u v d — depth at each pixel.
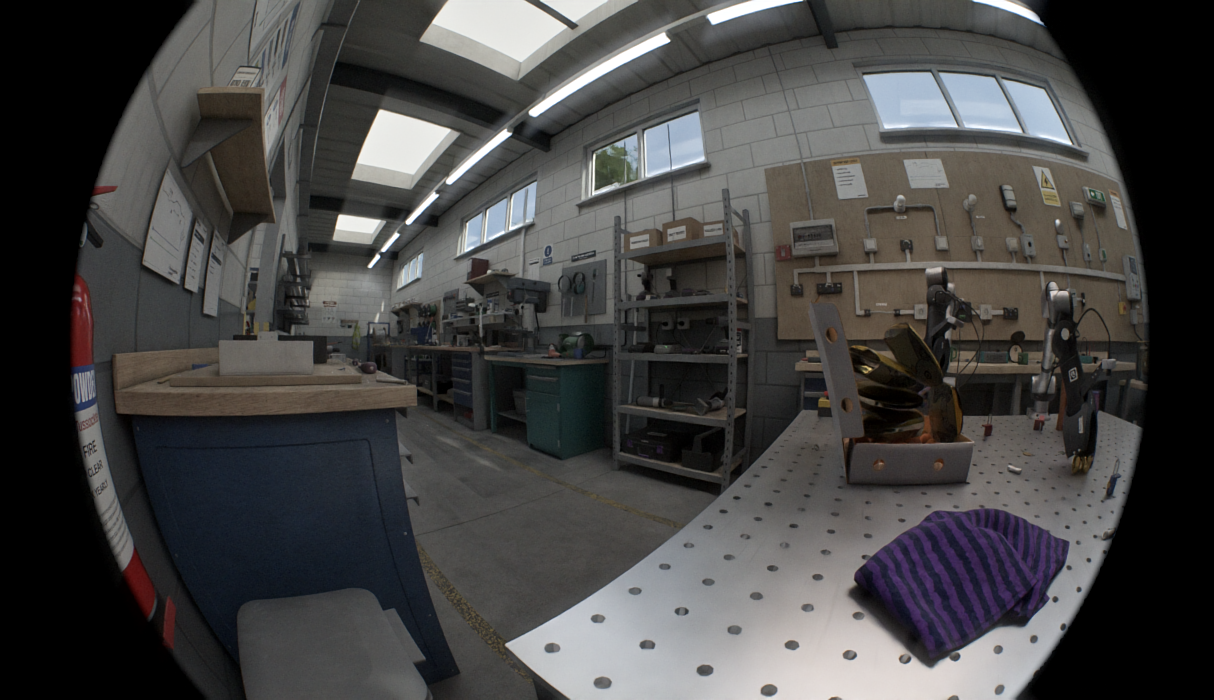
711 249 2.161
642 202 2.781
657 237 2.291
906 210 1.411
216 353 0.649
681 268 2.547
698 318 2.459
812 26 1.495
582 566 1.226
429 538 1.294
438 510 1.591
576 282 3.279
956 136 1.055
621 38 2.042
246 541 0.275
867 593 0.187
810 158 1.834
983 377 0.923
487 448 2.822
